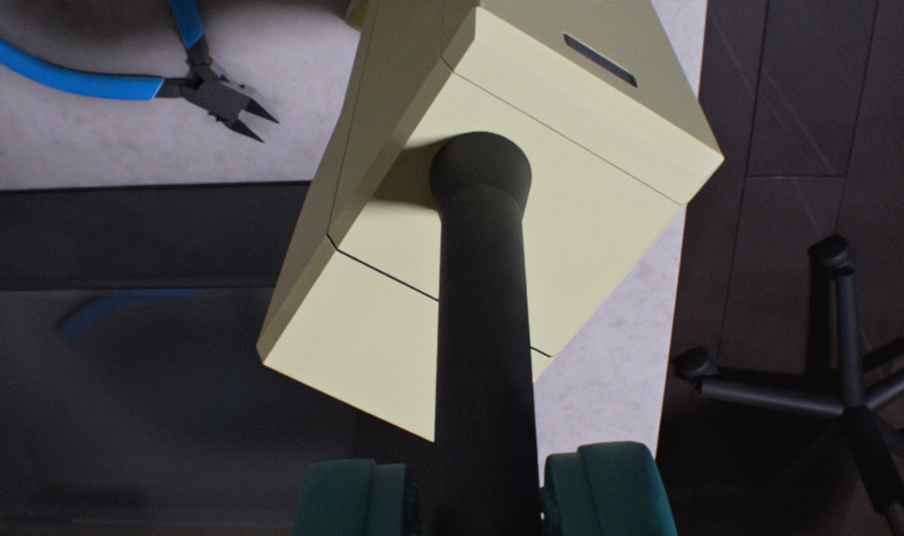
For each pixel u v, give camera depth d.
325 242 0.187
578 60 0.169
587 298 0.190
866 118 1.251
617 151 0.172
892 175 1.298
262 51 0.395
